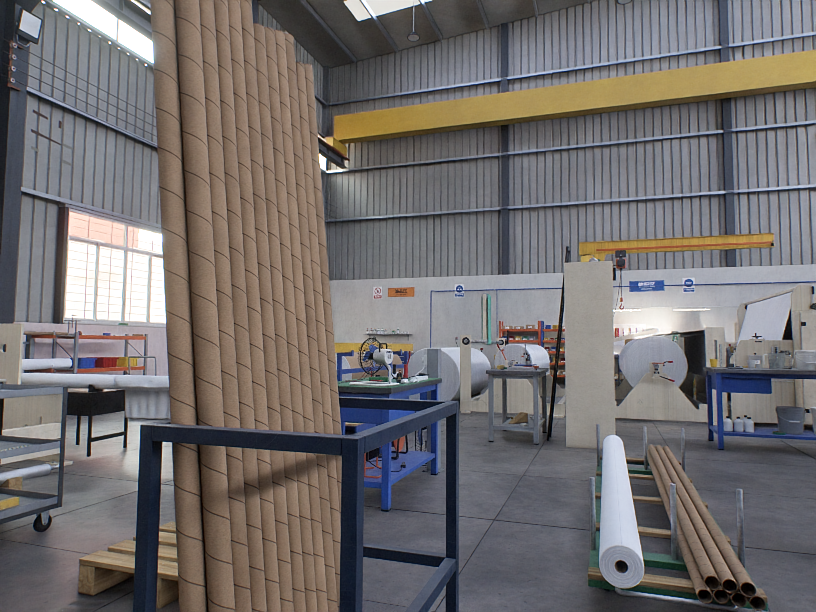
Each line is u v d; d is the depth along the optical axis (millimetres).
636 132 16152
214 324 1150
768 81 14281
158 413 5459
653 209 15866
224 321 1190
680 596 2136
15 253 8621
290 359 1425
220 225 1213
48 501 3211
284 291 1442
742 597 2006
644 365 8500
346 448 950
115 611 2278
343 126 18148
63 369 9082
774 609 2337
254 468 1216
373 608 2320
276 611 1229
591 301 6087
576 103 15799
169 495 4022
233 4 1370
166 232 1146
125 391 5554
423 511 3680
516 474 4759
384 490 3679
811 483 4519
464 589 2507
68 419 7965
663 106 15962
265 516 1243
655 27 16177
